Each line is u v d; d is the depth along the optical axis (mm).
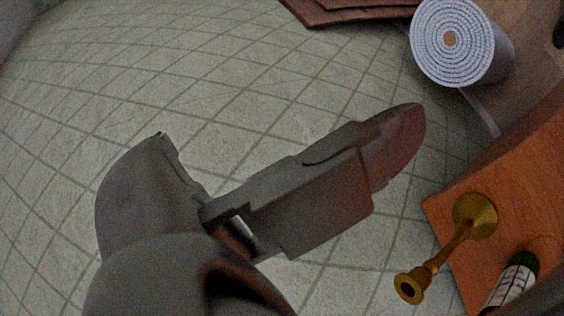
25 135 274
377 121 70
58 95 354
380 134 68
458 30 403
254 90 470
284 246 65
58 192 259
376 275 320
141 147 76
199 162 361
